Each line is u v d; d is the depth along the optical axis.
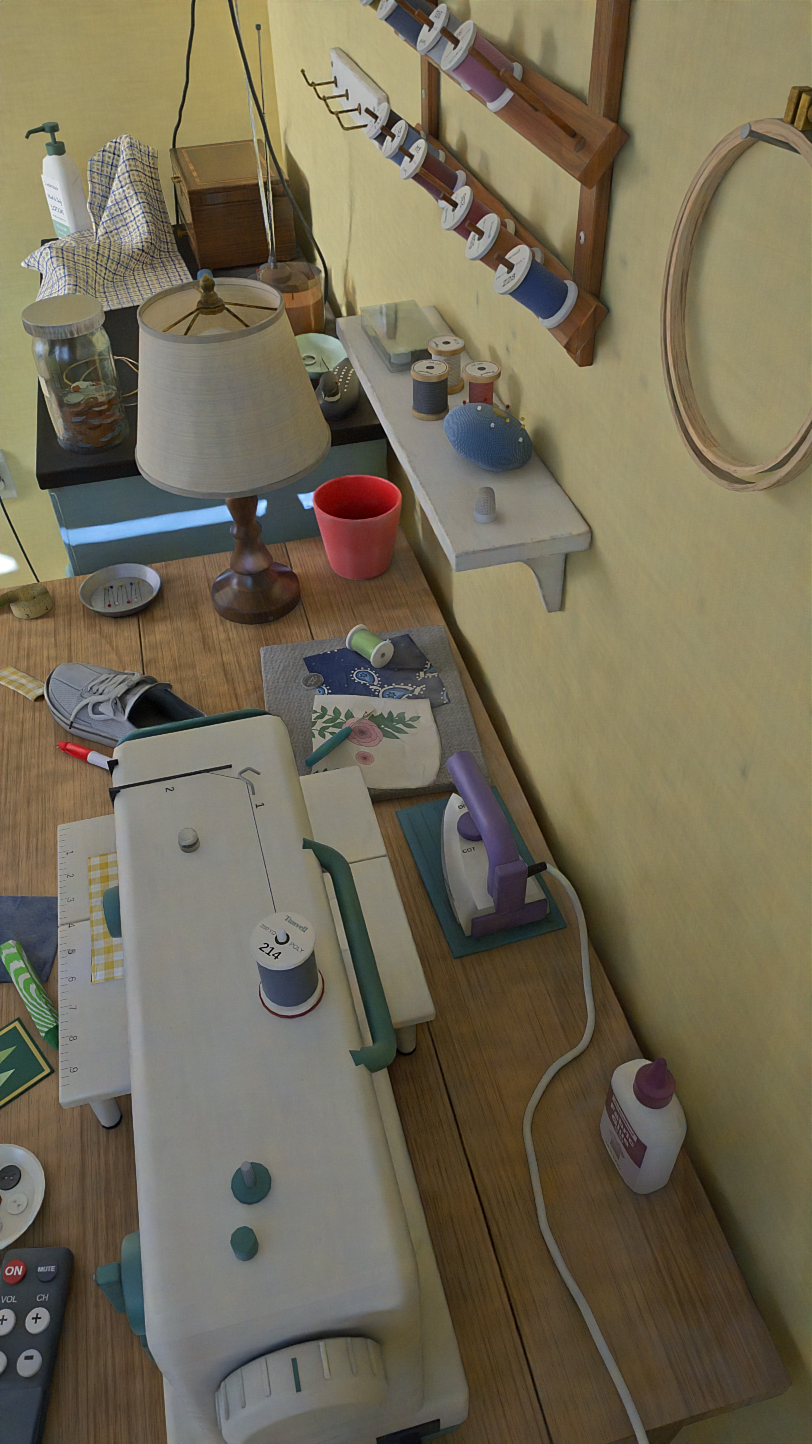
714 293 0.515
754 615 0.537
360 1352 0.427
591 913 0.913
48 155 1.706
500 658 1.051
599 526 0.722
